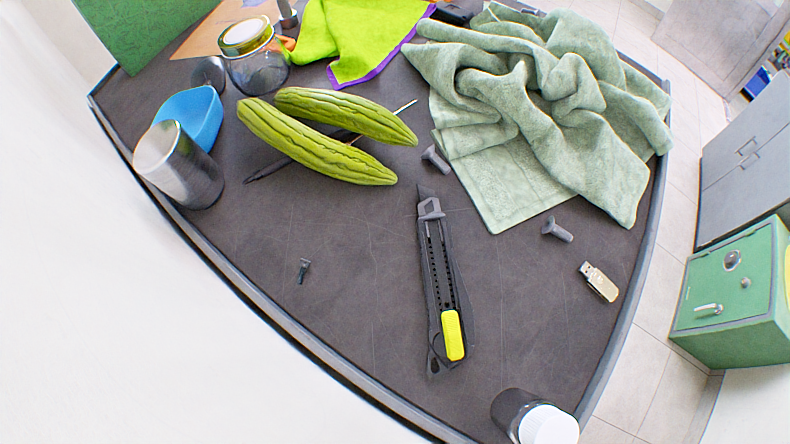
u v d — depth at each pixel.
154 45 0.415
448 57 0.279
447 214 0.281
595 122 0.269
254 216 0.288
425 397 0.223
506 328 0.241
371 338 0.243
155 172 0.209
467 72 0.282
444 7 0.390
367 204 0.288
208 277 0.237
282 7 0.373
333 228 0.280
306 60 0.354
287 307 0.254
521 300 0.249
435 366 0.232
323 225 0.282
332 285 0.260
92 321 0.066
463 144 0.290
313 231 0.280
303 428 0.118
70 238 0.087
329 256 0.270
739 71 1.158
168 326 0.112
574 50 0.295
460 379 0.227
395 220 0.281
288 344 0.237
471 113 0.293
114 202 0.179
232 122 0.338
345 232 0.278
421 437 0.209
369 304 0.253
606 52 0.281
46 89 0.181
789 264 0.424
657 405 0.805
